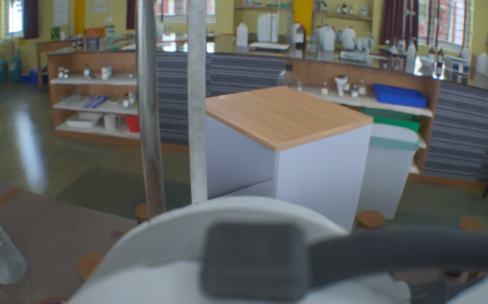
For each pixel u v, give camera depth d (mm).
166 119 3097
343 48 3353
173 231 59
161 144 3212
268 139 1024
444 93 2467
